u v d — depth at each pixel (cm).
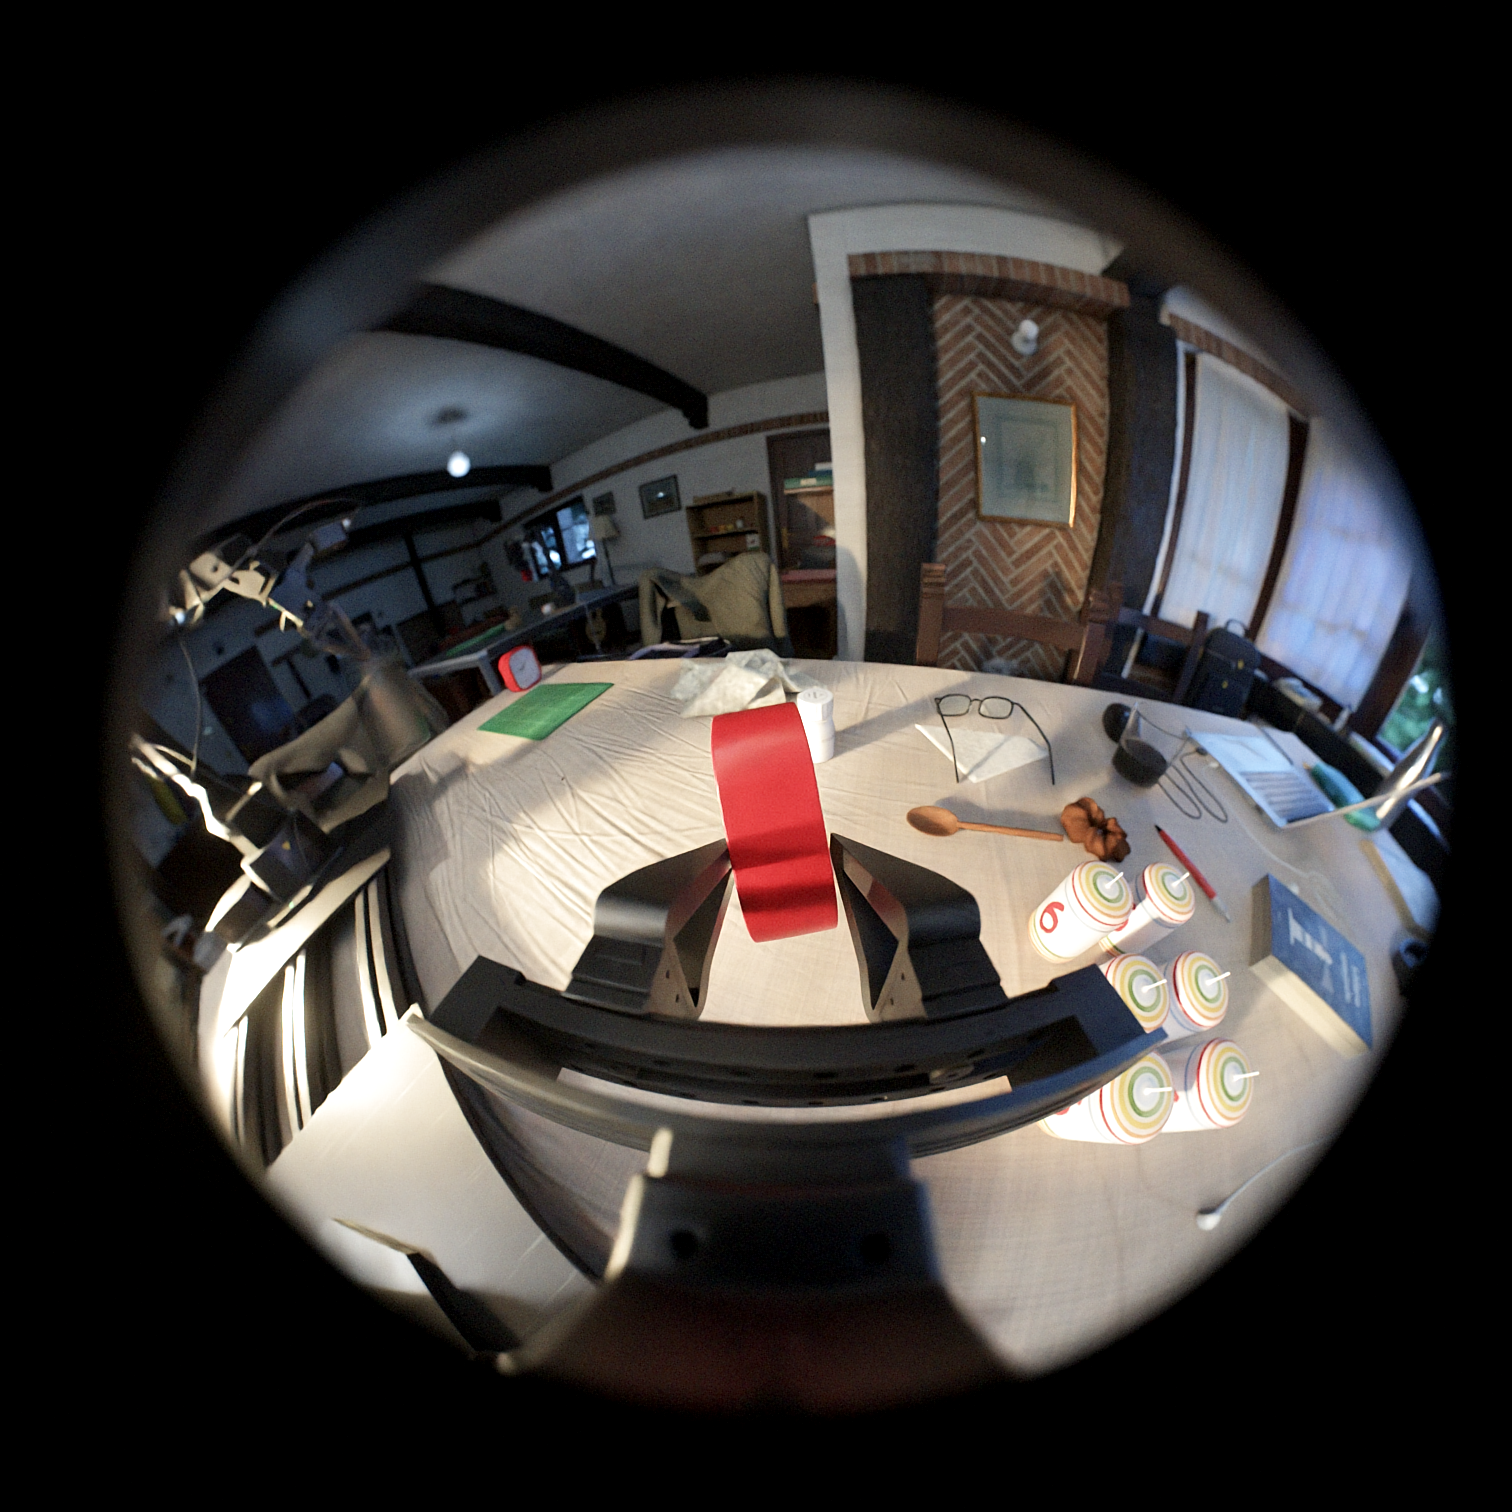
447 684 170.6
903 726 42.2
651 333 103.1
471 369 70.9
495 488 269.6
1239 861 14.6
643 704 54.8
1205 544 57.0
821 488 126.4
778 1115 11.9
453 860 27.6
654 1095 12.7
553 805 35.0
